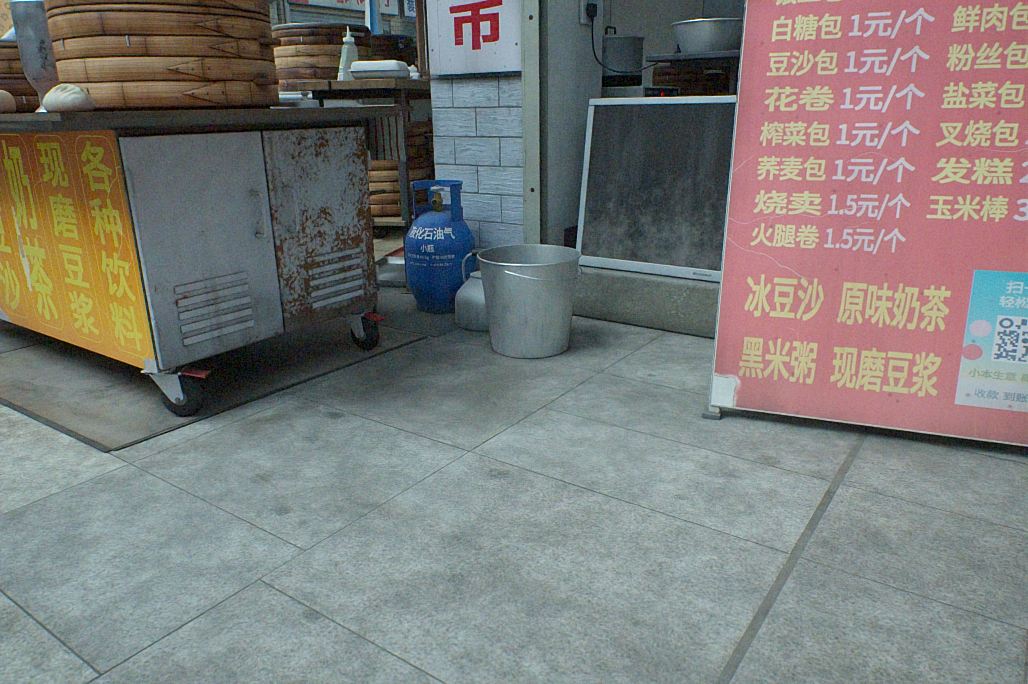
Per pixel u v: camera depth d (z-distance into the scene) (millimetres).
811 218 1521
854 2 1437
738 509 1287
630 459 1475
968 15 1370
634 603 1051
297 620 1030
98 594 1093
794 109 1504
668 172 2243
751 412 1686
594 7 2404
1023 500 1298
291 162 1797
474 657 954
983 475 1387
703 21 2106
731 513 1275
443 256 2440
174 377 1665
